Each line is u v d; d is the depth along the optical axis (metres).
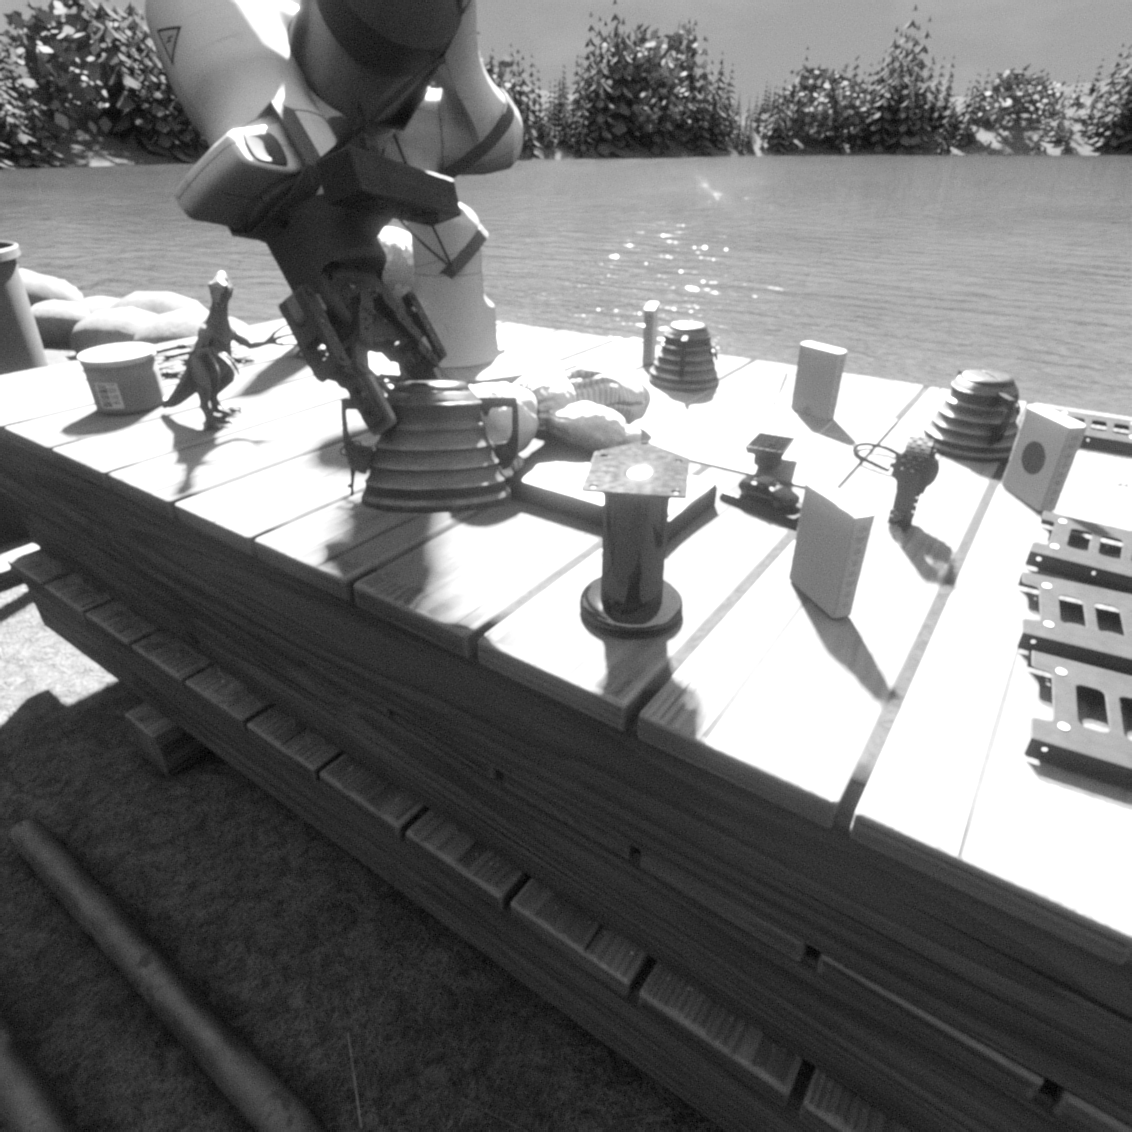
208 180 0.449
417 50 0.493
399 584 0.621
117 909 0.897
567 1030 0.812
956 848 0.386
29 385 1.152
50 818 1.073
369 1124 0.735
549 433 0.838
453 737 0.651
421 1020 0.822
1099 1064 0.396
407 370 0.578
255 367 1.244
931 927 0.424
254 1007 0.835
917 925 0.430
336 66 0.509
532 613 0.581
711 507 0.748
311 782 0.885
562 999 0.729
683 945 0.601
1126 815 0.405
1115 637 0.522
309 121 0.495
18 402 1.075
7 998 0.845
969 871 0.380
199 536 0.788
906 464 0.662
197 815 1.077
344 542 0.688
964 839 0.391
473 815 0.728
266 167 0.456
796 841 0.458
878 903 0.440
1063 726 0.442
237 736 0.973
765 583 0.621
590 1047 0.797
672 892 0.580
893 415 1.005
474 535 0.699
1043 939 0.384
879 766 0.438
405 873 0.831
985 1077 0.460
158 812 1.082
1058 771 0.433
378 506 0.510
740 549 0.672
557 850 0.659
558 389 0.823
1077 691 0.497
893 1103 0.524
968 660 0.527
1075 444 0.701
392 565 0.649
